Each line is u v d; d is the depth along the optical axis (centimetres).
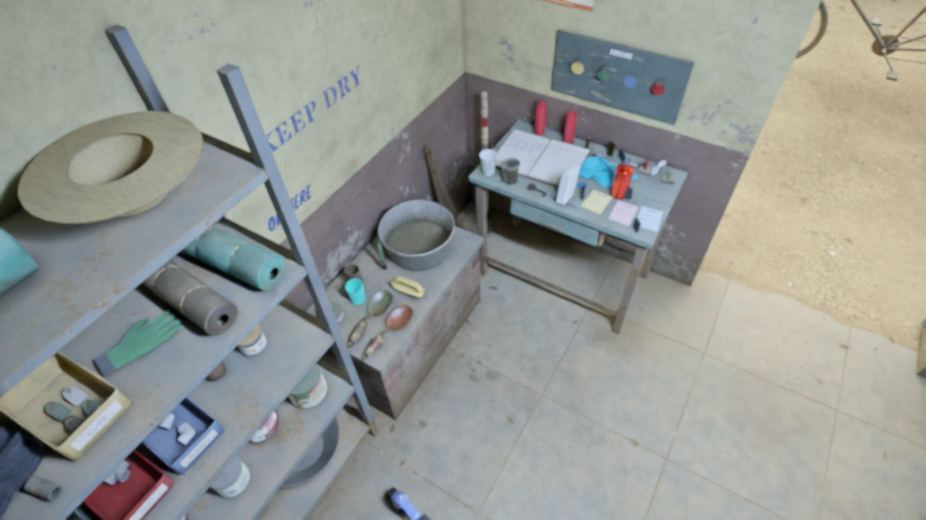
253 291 156.0
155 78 143.7
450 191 327.4
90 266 113.8
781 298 299.6
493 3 252.2
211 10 150.3
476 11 259.8
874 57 459.3
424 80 257.2
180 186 129.7
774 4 193.7
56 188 114.1
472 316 298.6
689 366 274.2
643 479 238.9
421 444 252.5
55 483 120.1
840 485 234.5
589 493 235.8
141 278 113.6
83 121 132.1
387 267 256.3
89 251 116.7
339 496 238.4
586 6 229.7
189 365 140.7
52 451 126.8
